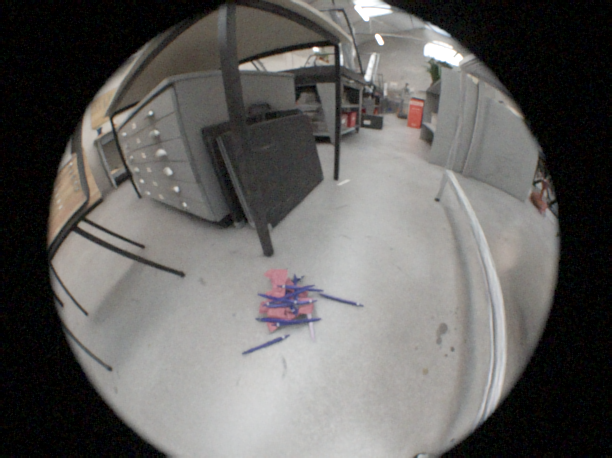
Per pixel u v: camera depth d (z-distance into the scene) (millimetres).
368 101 2897
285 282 514
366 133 2479
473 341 365
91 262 679
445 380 310
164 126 467
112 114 629
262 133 651
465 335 387
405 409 283
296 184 891
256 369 391
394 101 8949
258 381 368
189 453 176
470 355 337
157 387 313
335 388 351
